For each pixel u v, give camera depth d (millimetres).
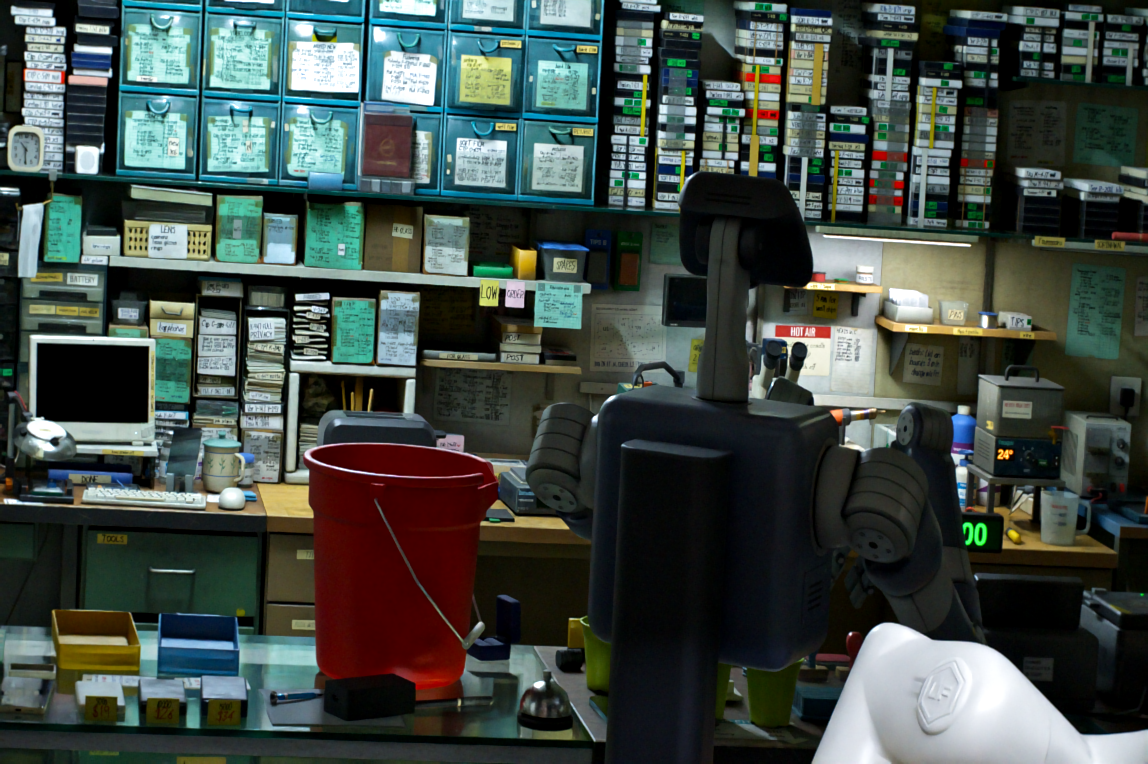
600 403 7556
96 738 4152
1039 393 7268
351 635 4457
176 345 7099
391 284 7370
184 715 4227
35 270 6919
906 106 7401
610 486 3826
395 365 7193
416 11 7128
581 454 3917
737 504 3755
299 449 7229
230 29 7059
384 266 7183
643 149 7306
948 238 7376
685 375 7585
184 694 4268
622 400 3827
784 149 7371
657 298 7553
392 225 7177
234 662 4483
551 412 3965
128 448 6963
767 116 7354
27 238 6866
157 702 4186
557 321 7240
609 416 3822
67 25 7243
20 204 7051
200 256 7089
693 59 7269
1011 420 7263
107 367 6981
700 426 3772
